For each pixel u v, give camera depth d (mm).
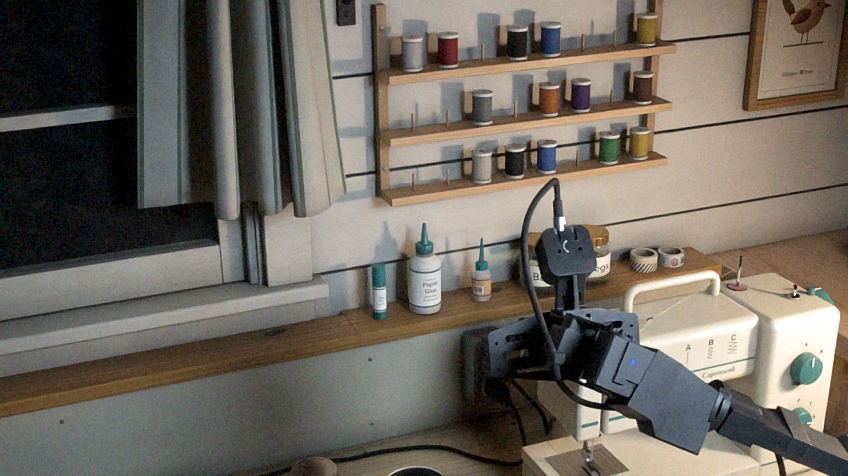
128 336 1494
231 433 1528
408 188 1561
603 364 929
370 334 1550
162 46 1346
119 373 1450
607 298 1688
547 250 1007
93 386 1420
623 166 1648
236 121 1424
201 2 1372
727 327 1362
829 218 1923
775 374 1389
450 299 1646
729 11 1694
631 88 1675
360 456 1580
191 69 1396
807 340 1389
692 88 1718
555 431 1643
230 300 1511
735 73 1739
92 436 1451
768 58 1743
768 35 1727
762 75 1750
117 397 1445
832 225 1932
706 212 1815
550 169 1611
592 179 1706
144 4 1320
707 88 1729
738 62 1734
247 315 1551
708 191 1801
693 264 1755
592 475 1400
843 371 1607
